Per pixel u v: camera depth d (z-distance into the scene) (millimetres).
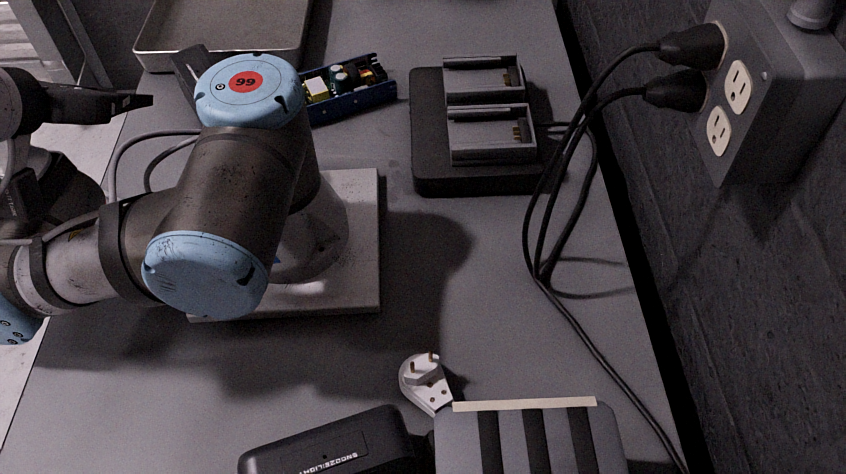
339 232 668
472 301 662
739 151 439
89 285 532
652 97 487
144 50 914
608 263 687
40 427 590
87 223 650
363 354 628
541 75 888
